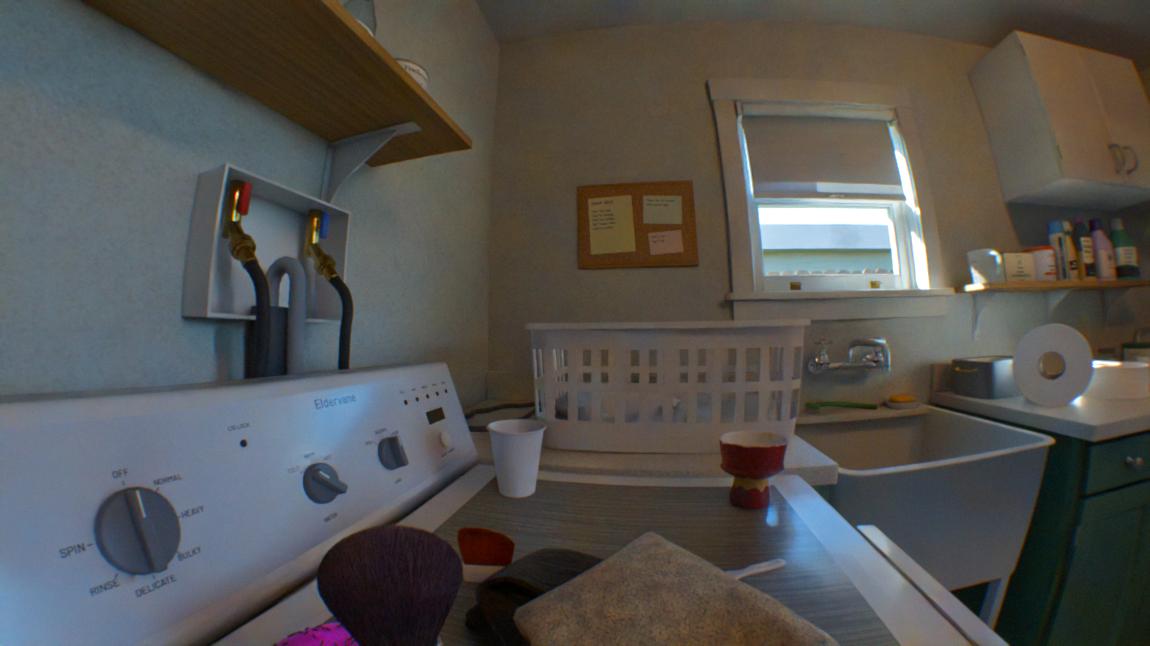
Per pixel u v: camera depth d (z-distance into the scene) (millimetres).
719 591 167
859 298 1062
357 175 703
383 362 787
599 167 1321
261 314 371
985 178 954
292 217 544
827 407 1072
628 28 1342
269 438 293
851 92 1098
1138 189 529
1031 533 473
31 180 182
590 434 726
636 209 1265
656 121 1286
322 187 606
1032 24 723
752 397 717
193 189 375
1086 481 373
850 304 1068
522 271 1355
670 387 694
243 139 443
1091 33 605
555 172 1358
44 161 191
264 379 337
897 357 1022
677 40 1291
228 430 256
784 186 1175
